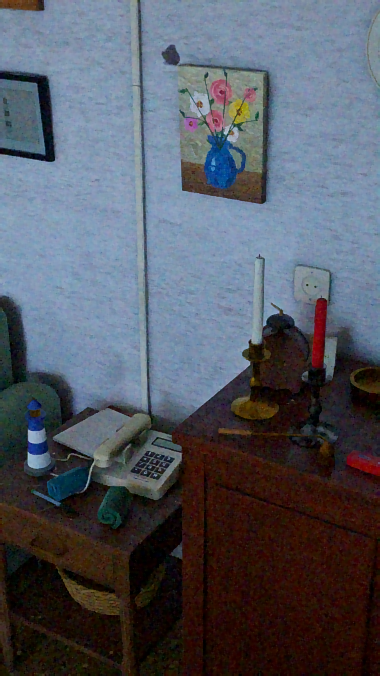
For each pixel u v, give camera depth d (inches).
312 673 67.21
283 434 61.65
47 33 79.95
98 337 90.63
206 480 65.84
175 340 85.50
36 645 91.42
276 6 68.04
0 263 94.01
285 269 76.21
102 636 81.97
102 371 92.14
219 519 66.30
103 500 74.27
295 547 63.43
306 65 68.53
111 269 86.35
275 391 69.89
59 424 94.15
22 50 82.10
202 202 78.06
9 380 95.05
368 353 75.06
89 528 73.90
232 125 72.55
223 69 71.08
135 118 77.88
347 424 65.37
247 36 70.15
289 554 63.97
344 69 67.11
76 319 91.30
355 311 74.22
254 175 73.44
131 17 74.37
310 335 72.01
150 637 81.85
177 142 77.10
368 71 66.23
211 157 74.86
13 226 91.02
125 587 73.61
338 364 74.09
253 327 64.24
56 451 84.48
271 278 77.28
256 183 73.66
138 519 74.99
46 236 89.17
